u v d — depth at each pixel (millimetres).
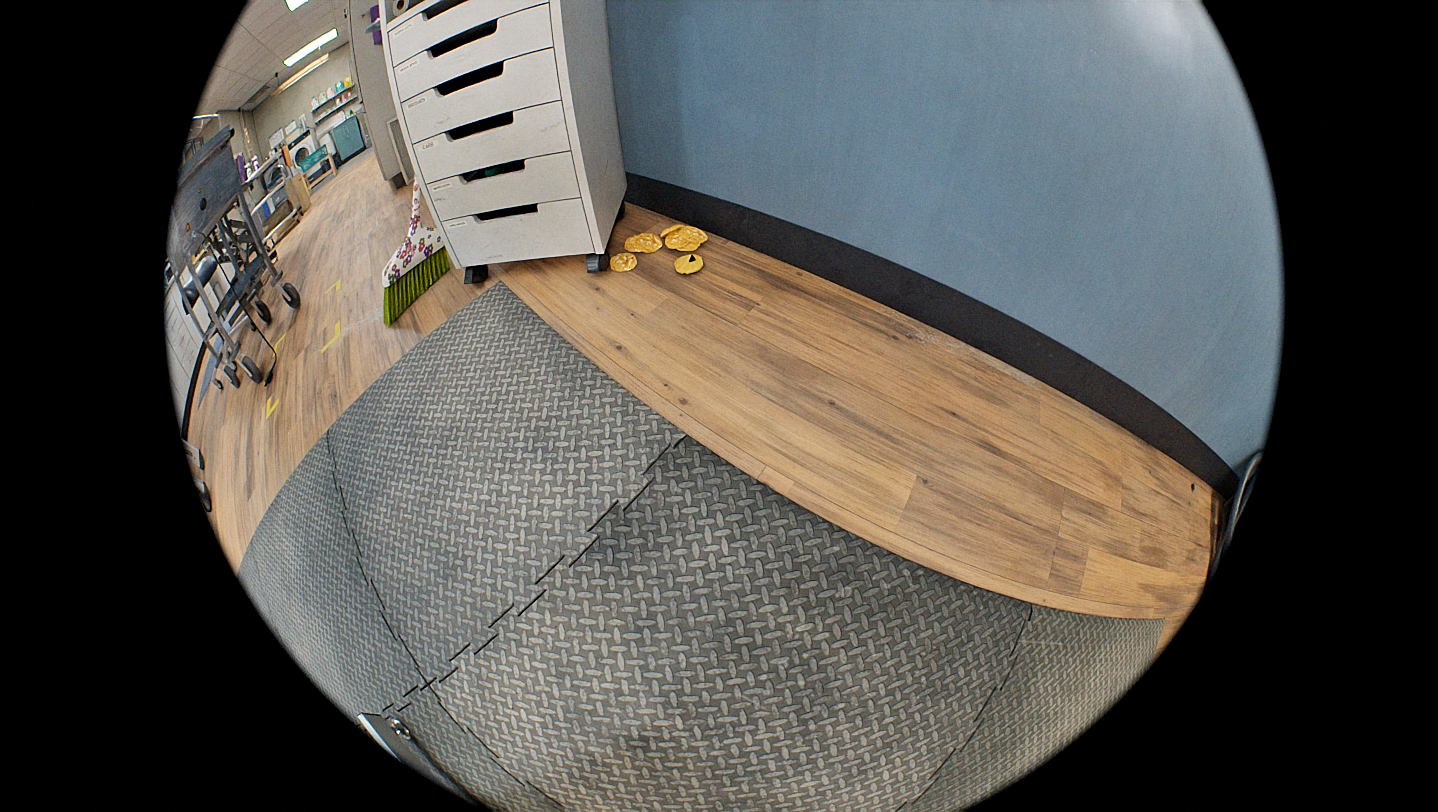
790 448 468
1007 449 421
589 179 606
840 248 678
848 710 179
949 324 605
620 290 719
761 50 529
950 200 488
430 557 283
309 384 451
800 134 592
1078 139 286
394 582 227
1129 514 235
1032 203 392
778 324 646
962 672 178
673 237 820
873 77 451
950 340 604
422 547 290
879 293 677
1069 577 220
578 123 529
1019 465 395
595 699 192
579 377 546
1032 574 256
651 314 667
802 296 701
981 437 447
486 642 216
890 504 393
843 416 502
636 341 618
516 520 360
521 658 214
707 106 669
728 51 564
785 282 733
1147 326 292
